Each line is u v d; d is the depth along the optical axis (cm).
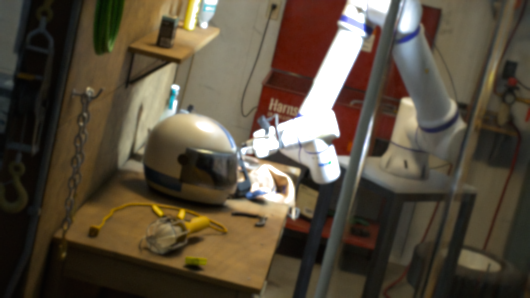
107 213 355.8
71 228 335.2
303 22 673.1
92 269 328.7
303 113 441.6
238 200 402.5
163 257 329.5
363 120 166.9
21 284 311.9
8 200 307.9
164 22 378.8
